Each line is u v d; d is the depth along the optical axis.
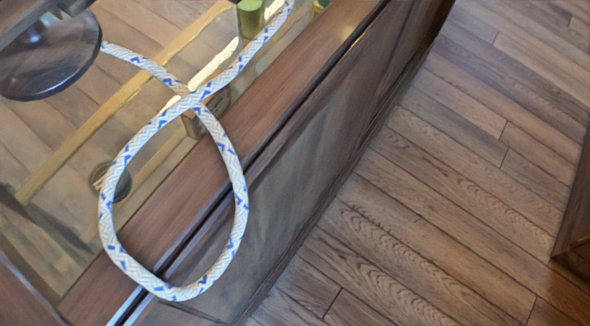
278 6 1.911
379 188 1.519
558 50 1.955
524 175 1.593
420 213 1.485
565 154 1.659
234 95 1.659
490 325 1.314
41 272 1.279
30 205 0.625
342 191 1.503
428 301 1.341
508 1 2.092
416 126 1.657
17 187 1.407
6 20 0.172
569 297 1.371
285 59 0.407
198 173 0.345
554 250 1.434
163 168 1.491
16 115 1.545
